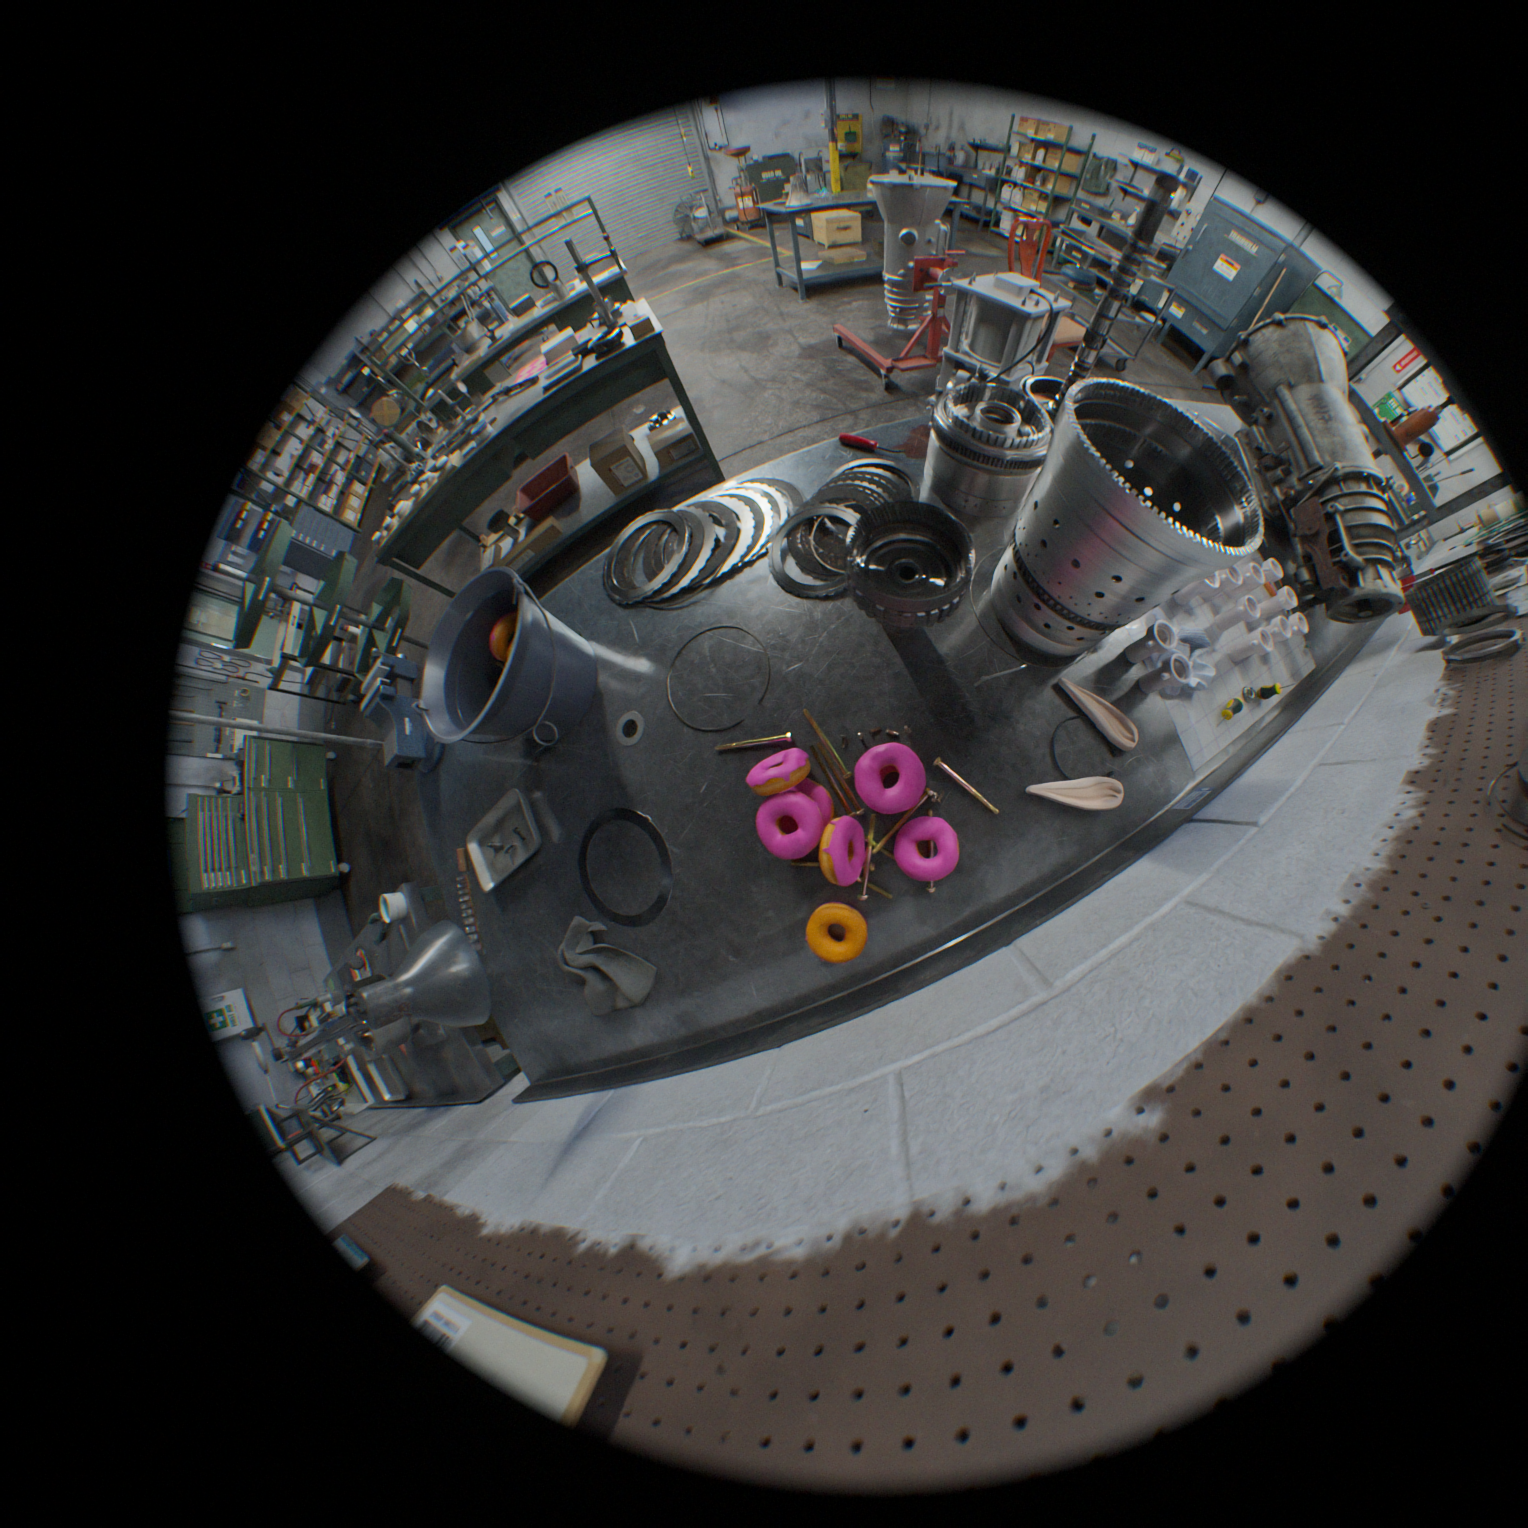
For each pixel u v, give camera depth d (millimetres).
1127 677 589
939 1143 220
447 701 397
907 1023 421
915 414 1585
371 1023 142
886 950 565
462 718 418
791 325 1654
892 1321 77
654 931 563
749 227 1899
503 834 558
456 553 1551
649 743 579
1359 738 309
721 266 1773
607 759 577
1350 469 303
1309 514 447
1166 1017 223
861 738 562
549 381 644
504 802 542
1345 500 352
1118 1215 93
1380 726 283
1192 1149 103
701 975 560
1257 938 222
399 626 1021
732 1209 196
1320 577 475
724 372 1616
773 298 1692
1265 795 401
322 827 1197
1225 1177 78
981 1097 252
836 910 533
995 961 468
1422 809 131
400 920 551
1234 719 587
